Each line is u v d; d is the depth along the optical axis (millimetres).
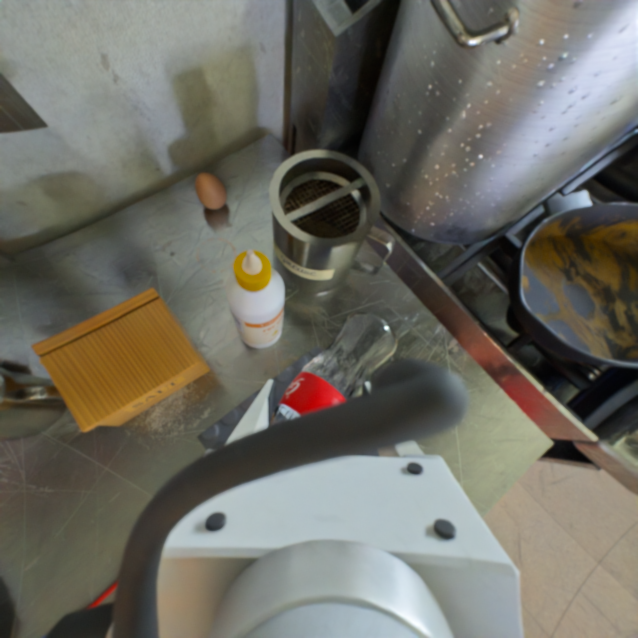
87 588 380
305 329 485
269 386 245
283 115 594
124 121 438
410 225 522
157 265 487
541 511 1334
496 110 346
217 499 108
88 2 369
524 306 467
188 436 427
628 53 316
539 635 1232
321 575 78
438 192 448
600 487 1386
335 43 429
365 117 582
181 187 528
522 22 307
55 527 390
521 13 305
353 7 509
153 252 492
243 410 441
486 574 90
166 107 455
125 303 380
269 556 87
